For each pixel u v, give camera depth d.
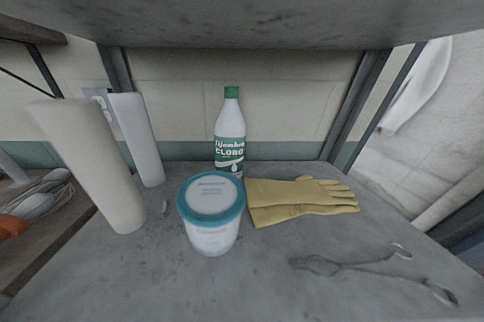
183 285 0.191
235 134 0.319
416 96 0.980
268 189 0.348
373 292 0.187
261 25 0.198
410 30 0.211
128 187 0.228
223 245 0.210
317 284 0.194
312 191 0.340
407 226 0.274
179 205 0.187
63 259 0.218
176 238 0.249
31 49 0.333
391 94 0.408
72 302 0.176
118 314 0.167
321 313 0.169
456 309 0.173
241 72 0.369
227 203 0.193
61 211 0.342
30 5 0.152
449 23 0.186
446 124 0.887
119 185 0.212
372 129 0.465
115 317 0.165
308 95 0.403
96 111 0.169
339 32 0.222
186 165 0.469
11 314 0.166
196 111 0.421
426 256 0.227
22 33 0.260
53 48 0.336
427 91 0.928
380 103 0.419
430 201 0.955
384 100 0.416
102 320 0.163
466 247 0.789
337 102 0.415
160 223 0.275
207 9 0.157
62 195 0.390
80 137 0.160
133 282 0.194
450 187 0.872
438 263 0.218
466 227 0.791
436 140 0.929
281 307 0.173
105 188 0.199
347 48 0.320
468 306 0.176
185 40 0.272
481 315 0.169
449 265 0.216
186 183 0.231
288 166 0.469
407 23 0.187
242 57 0.352
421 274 0.205
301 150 0.501
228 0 0.139
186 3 0.145
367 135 0.476
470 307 0.175
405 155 1.085
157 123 0.438
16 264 0.243
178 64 0.357
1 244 0.272
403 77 0.385
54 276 0.199
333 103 0.416
